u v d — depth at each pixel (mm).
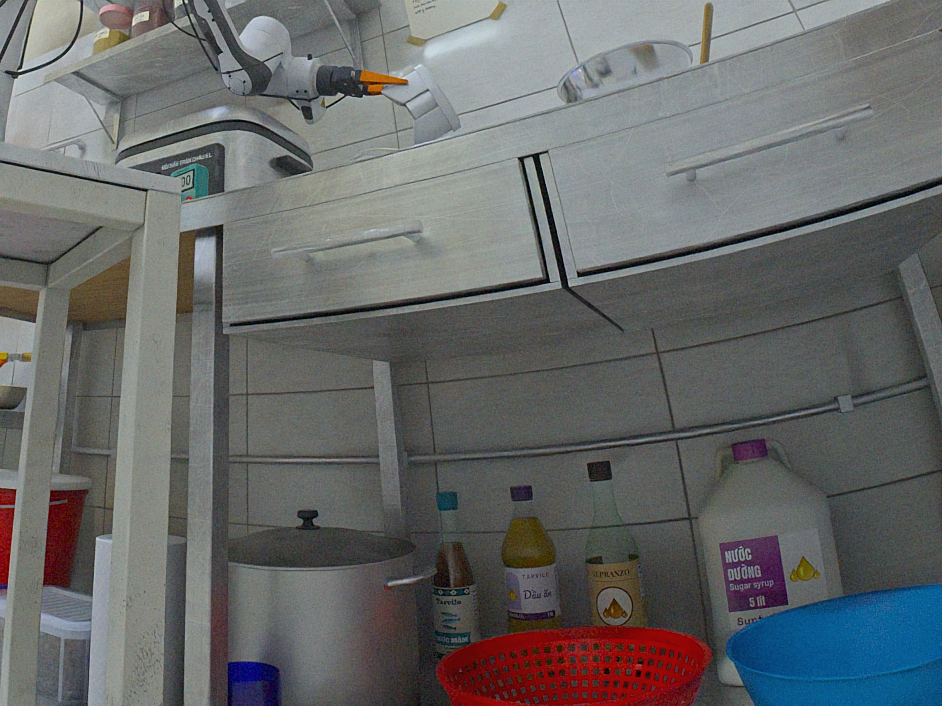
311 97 1278
